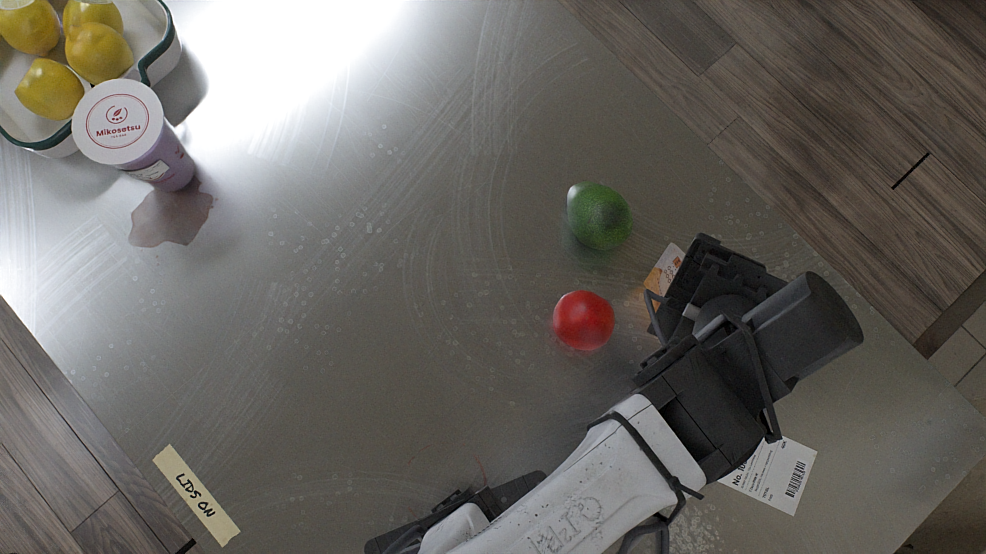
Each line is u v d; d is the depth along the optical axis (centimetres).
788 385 50.5
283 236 88.5
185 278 87.6
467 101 91.8
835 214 178.4
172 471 83.2
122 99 77.3
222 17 94.1
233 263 87.9
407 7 94.3
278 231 88.6
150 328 86.4
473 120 91.3
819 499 82.6
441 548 57.9
